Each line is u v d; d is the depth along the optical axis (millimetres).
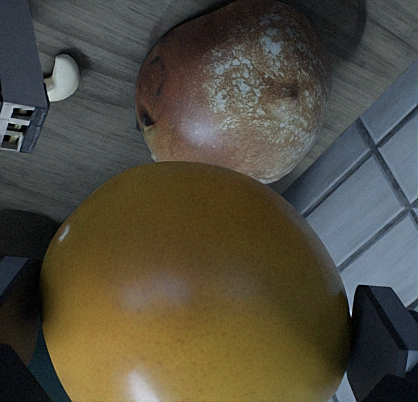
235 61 345
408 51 427
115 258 142
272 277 141
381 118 469
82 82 384
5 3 313
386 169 456
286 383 141
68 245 150
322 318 146
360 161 474
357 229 462
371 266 447
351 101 446
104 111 402
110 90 392
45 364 495
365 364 151
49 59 368
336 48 411
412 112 451
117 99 398
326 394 151
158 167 158
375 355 144
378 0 394
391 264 436
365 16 399
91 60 375
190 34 358
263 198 154
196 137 358
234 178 156
